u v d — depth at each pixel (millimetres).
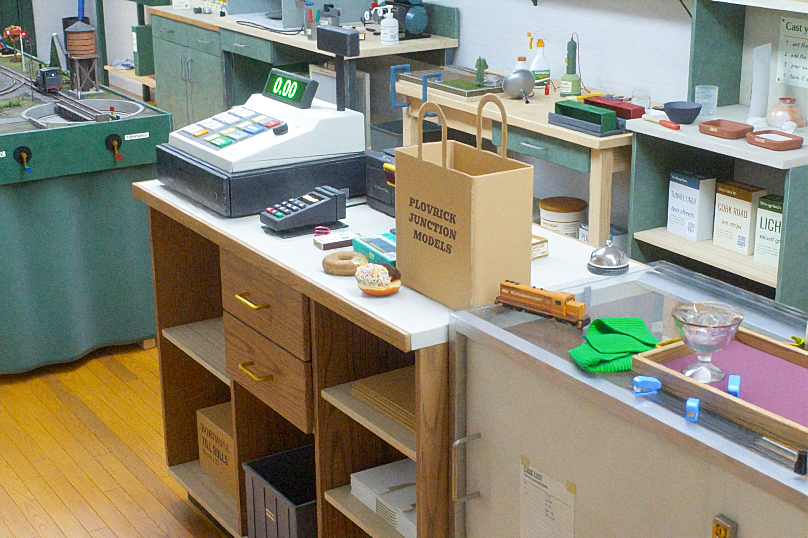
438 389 2446
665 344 2170
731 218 4282
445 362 2438
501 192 2397
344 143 3218
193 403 3658
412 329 2395
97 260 4614
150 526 3579
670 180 4470
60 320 4539
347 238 2871
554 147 4635
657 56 4953
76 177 4474
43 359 4556
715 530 1887
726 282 4467
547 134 4604
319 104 3330
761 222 4141
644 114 4373
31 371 4623
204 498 3496
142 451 4015
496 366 2346
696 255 4271
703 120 4366
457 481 2430
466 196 2384
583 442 2169
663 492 2020
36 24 9883
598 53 5231
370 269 2547
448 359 2440
